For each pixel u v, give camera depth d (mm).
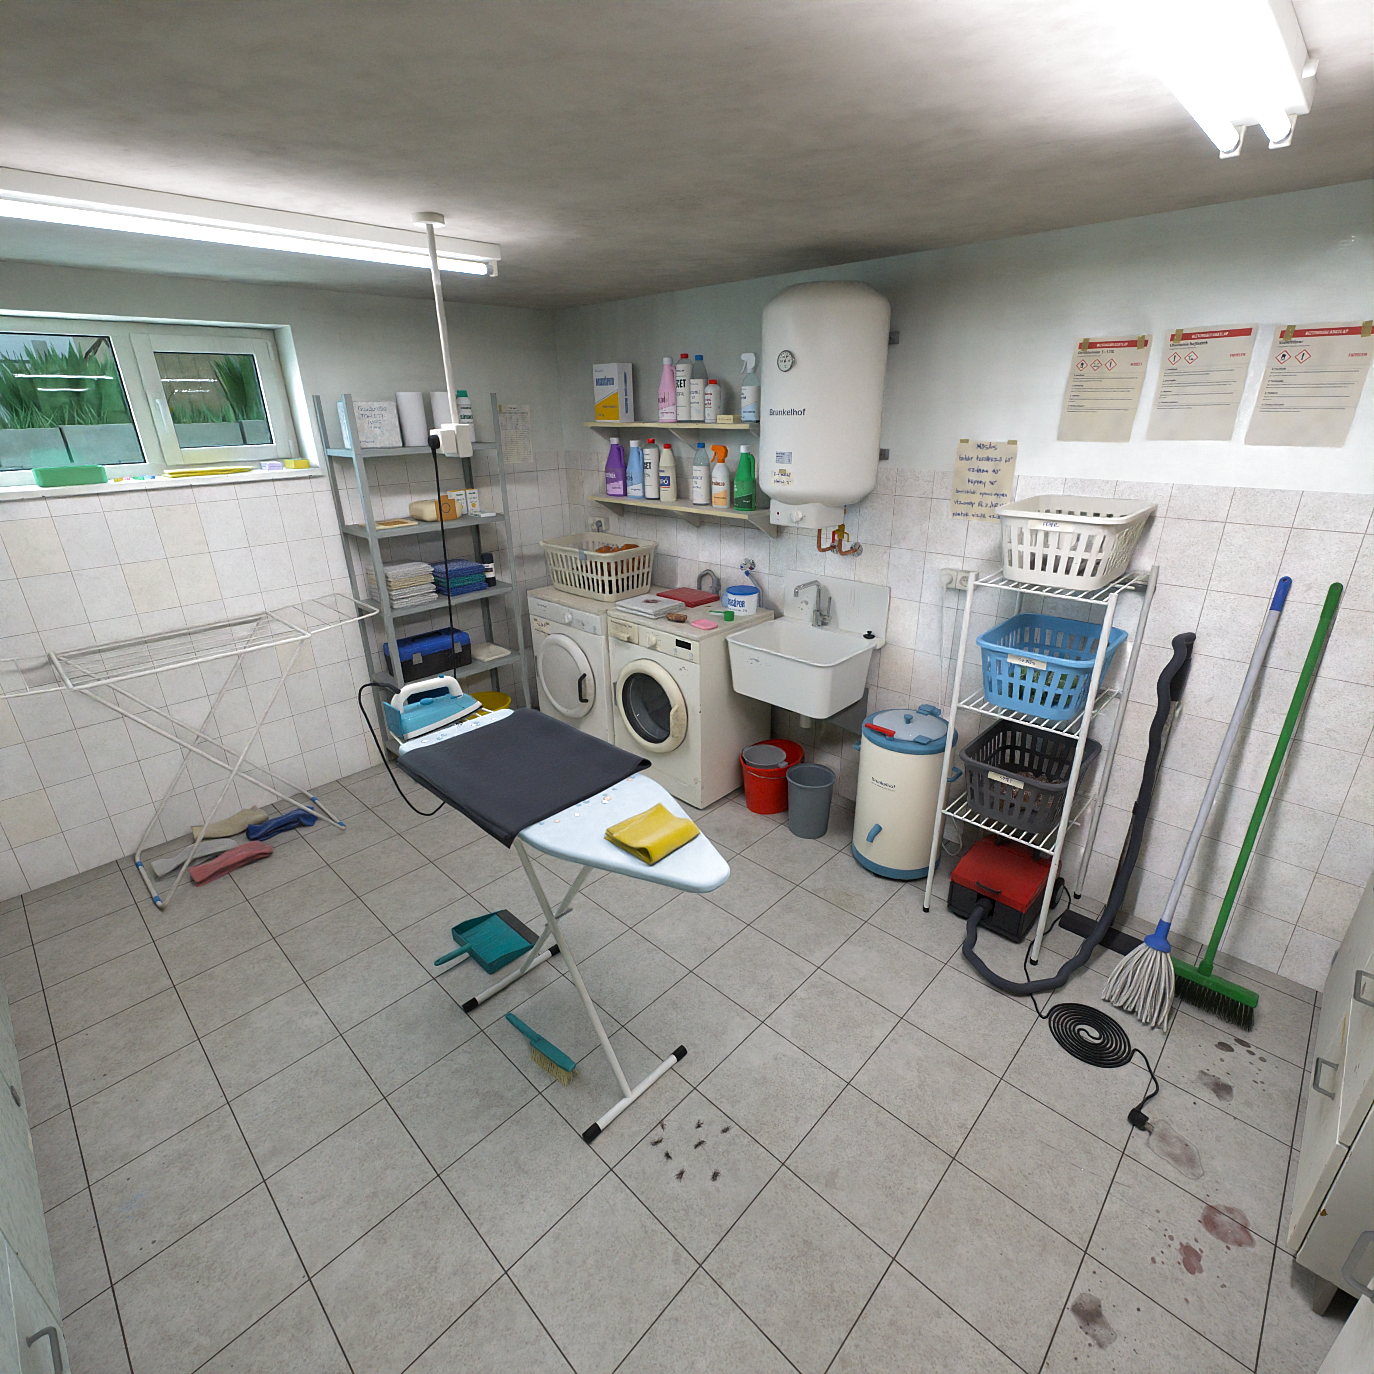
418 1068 1988
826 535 2962
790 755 3314
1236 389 1921
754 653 2848
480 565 3494
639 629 3125
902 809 2578
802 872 2782
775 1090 1906
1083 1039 2034
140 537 2723
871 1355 1376
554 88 1100
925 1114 1836
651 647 3102
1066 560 1929
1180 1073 1934
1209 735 2198
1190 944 2385
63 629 2626
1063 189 1691
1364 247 1687
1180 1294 1460
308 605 3229
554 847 1481
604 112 1195
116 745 2834
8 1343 1057
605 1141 1782
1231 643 2092
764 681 2866
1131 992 2100
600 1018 2139
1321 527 1881
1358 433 1783
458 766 1801
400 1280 1506
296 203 1696
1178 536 2108
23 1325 1148
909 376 2530
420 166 1448
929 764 2502
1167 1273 1496
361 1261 1541
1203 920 2363
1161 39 825
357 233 1883
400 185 1571
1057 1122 1810
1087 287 2089
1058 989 2214
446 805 3290
